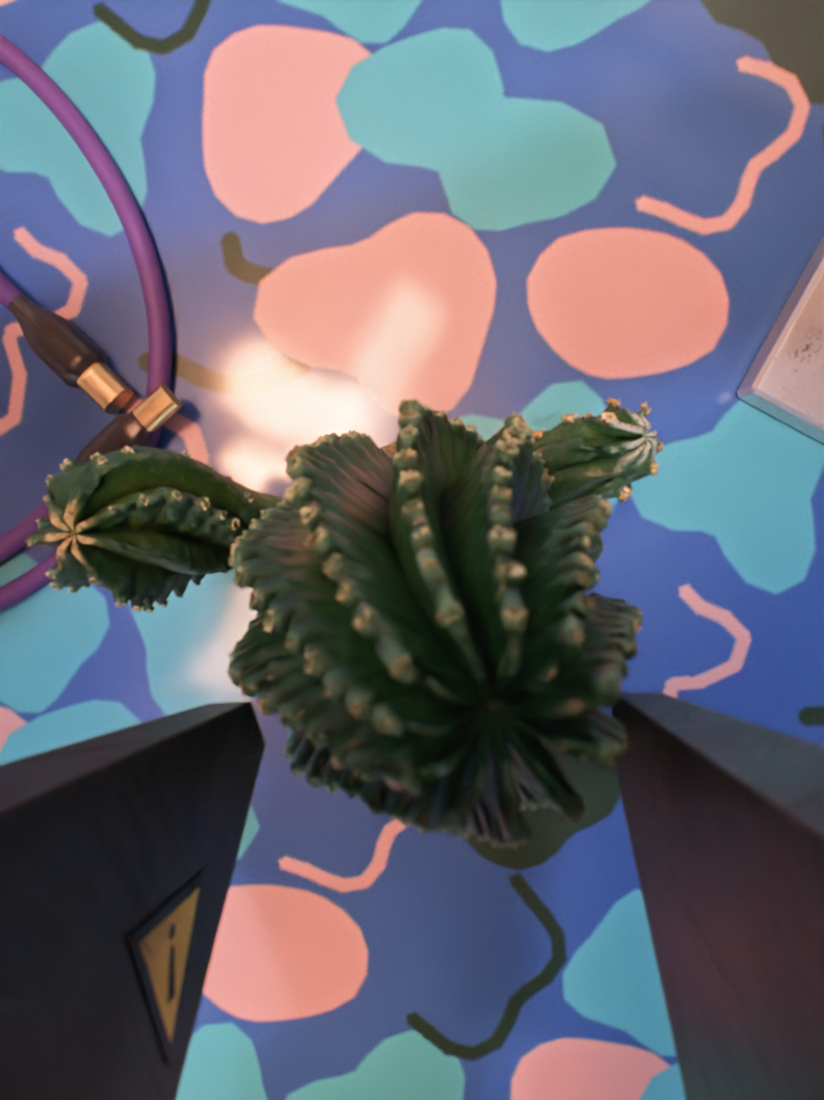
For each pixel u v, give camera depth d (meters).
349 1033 0.237
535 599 0.070
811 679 0.228
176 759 0.077
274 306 0.226
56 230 0.226
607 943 0.233
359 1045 0.237
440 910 0.234
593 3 0.220
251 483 0.229
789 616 0.227
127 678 0.233
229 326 0.226
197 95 0.223
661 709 0.082
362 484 0.124
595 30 0.220
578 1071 0.236
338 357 0.226
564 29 0.220
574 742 0.056
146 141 0.224
